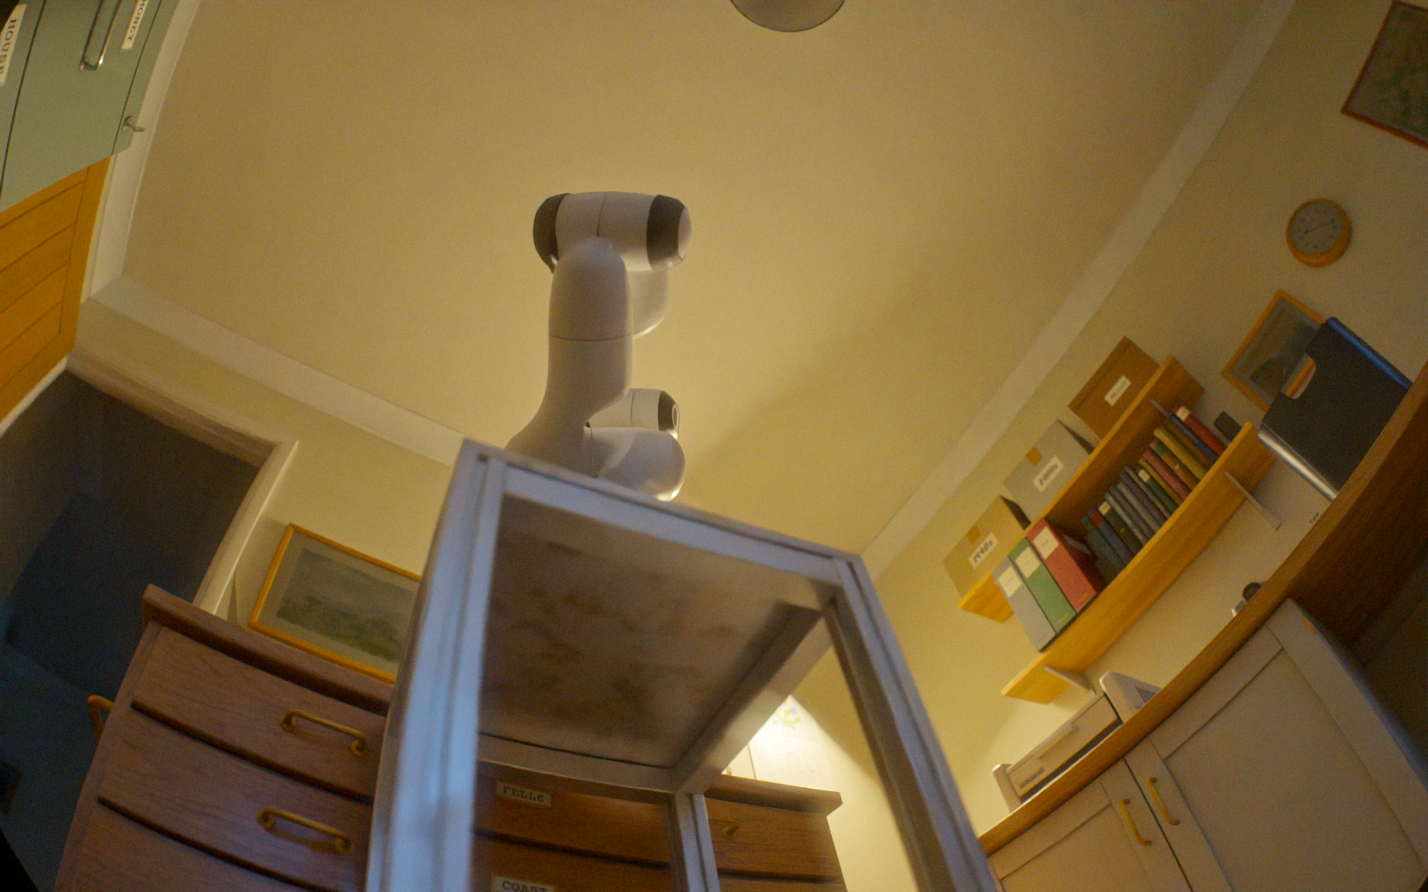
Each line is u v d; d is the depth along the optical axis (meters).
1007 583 2.004
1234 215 1.933
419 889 0.265
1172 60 1.981
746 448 2.581
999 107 2.037
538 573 0.643
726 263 2.205
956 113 2.035
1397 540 0.956
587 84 1.846
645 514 0.609
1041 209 2.247
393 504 2.030
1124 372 1.932
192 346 1.927
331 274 1.994
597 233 0.921
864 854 1.897
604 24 1.759
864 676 0.590
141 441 2.137
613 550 0.592
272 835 0.545
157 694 0.571
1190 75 2.016
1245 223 1.884
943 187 2.165
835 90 1.956
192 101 1.588
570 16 1.730
